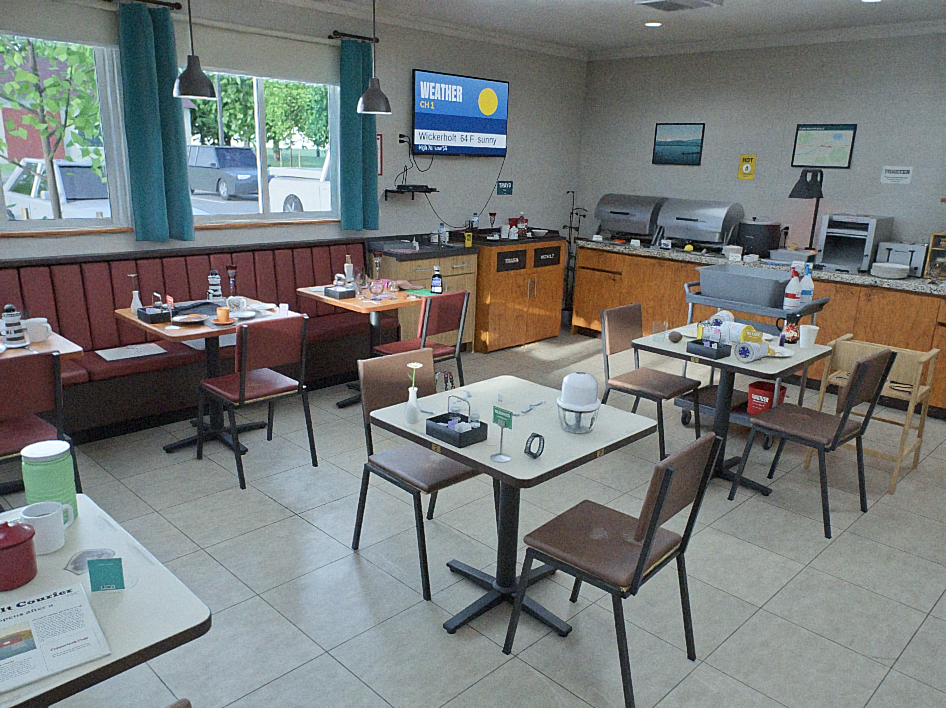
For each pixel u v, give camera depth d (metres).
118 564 1.551
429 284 5.838
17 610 1.483
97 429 4.218
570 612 2.800
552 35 6.367
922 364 3.799
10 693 1.274
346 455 4.146
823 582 3.071
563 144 7.314
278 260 5.205
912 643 2.709
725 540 3.374
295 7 5.013
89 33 4.164
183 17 4.461
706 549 3.290
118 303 4.476
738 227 6.255
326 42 5.169
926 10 4.944
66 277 4.261
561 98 7.147
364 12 5.379
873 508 3.750
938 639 2.739
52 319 4.231
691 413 5.041
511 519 2.732
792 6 4.905
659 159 6.914
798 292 4.216
